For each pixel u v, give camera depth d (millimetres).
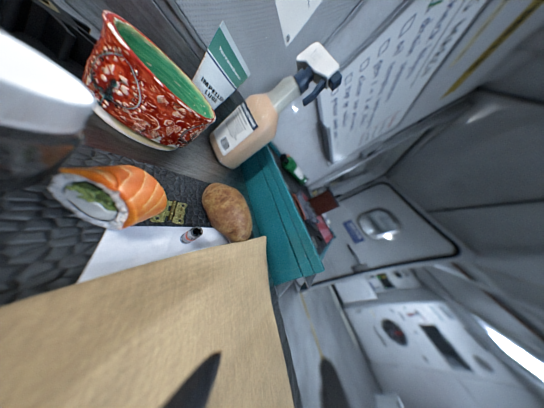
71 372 83
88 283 92
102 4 210
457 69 575
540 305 1260
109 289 96
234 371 132
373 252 1585
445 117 795
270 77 313
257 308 176
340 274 1681
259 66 291
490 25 482
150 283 109
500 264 1244
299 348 1424
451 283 2103
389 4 324
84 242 101
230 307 146
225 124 277
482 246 1246
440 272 2150
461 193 1074
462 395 2538
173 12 231
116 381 89
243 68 211
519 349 1929
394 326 2867
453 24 416
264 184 334
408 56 428
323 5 277
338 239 1782
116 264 105
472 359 2540
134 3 212
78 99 72
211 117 189
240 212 175
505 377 2446
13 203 95
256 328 165
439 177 1129
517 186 842
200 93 192
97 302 92
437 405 2607
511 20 503
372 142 819
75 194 97
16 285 85
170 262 121
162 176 162
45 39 156
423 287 3142
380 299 3169
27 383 78
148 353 98
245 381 136
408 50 413
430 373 2655
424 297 2890
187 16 233
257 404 139
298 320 1609
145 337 99
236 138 262
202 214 180
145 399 94
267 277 213
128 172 102
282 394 163
